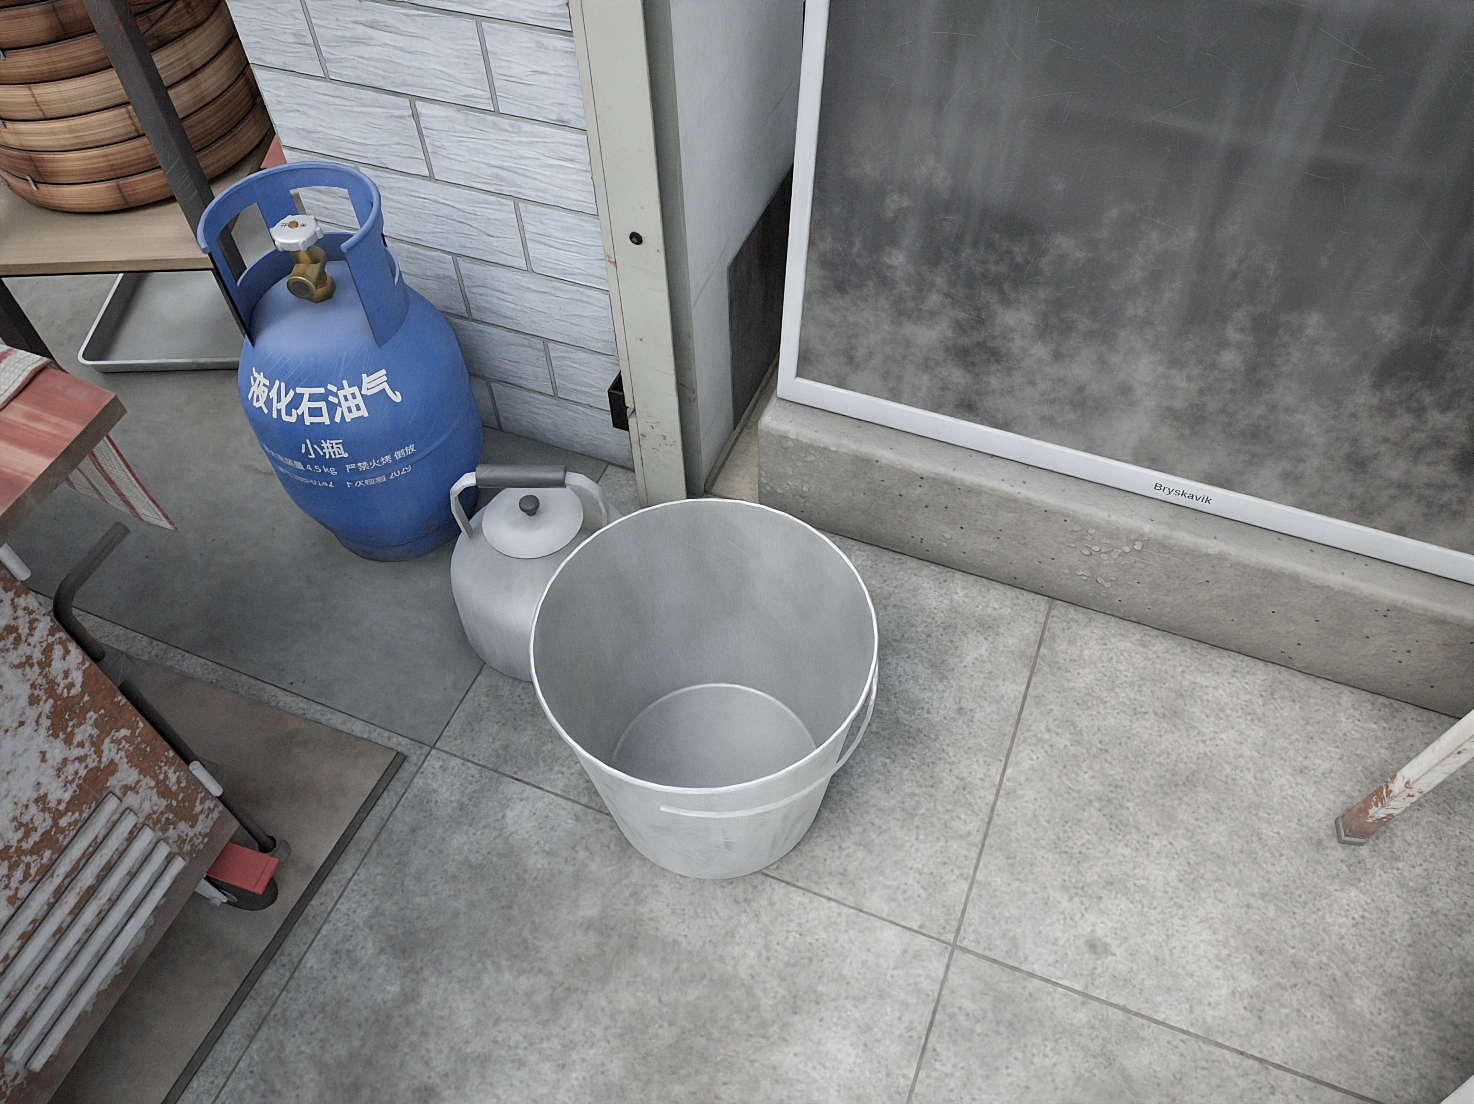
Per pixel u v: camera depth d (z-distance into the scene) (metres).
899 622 1.287
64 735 0.778
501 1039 1.022
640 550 1.067
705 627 1.172
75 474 0.699
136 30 1.118
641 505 1.399
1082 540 1.198
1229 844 1.111
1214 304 1.012
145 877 0.897
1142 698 1.216
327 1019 1.037
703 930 1.078
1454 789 1.138
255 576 1.358
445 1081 1.001
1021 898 1.086
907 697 1.227
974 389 1.171
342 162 1.216
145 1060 1.015
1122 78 0.919
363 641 1.295
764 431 1.266
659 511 1.042
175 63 1.264
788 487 1.325
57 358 1.614
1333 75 0.857
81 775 0.804
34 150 1.275
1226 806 1.136
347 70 1.112
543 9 0.971
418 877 1.119
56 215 1.356
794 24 1.241
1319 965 1.036
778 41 1.208
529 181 1.132
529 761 1.195
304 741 1.213
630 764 1.186
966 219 1.053
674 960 1.061
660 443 1.288
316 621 1.314
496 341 1.350
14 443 0.546
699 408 1.319
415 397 1.171
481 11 0.997
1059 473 1.199
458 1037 1.024
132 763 0.851
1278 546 1.130
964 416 1.198
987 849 1.118
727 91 1.111
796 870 1.112
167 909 0.941
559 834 1.143
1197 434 1.104
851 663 1.031
